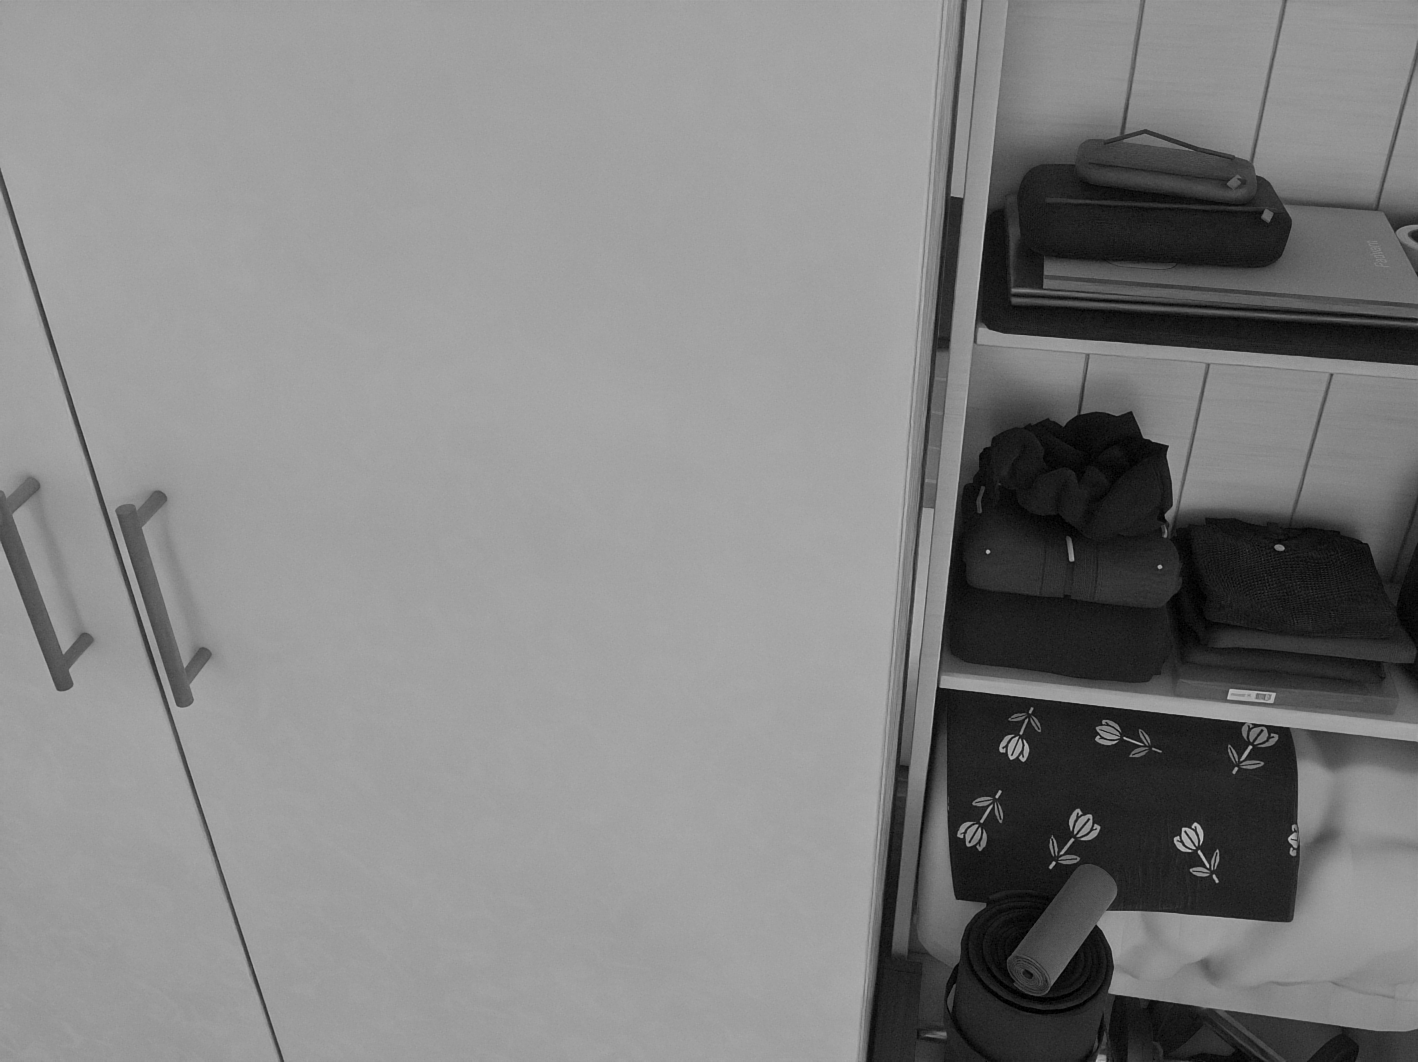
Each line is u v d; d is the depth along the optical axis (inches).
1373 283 40.68
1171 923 50.78
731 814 36.75
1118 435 48.35
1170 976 53.68
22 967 47.97
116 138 28.72
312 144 27.96
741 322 28.42
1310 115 45.01
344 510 33.30
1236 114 45.44
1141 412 52.22
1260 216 40.85
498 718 36.35
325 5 26.25
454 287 29.23
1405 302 39.58
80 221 30.04
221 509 34.03
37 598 35.00
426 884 40.92
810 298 27.83
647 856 38.33
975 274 40.97
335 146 27.89
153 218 29.65
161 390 32.27
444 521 32.90
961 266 40.91
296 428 32.16
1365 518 52.95
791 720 34.42
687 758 35.87
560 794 37.57
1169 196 41.57
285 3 26.37
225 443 32.82
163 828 41.83
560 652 34.59
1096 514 46.60
